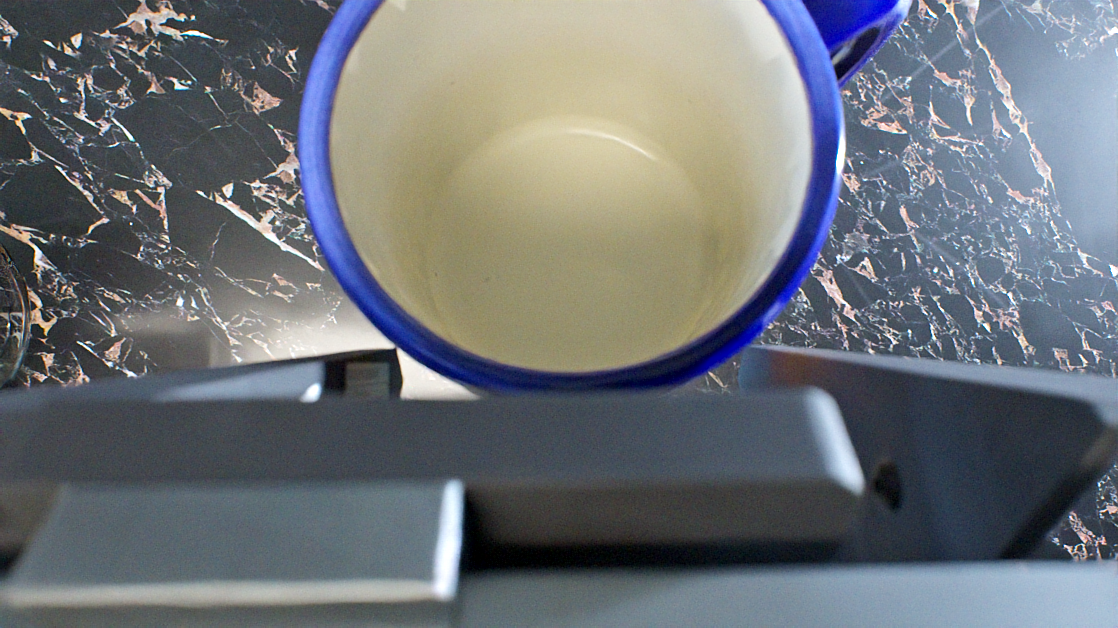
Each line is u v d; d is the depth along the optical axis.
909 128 0.363
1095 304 0.376
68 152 0.334
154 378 0.076
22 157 0.333
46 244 0.336
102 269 0.339
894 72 0.361
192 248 0.341
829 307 0.366
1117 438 0.052
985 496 0.065
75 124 0.334
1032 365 0.376
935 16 0.361
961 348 0.372
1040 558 0.383
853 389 0.094
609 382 0.104
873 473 0.085
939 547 0.073
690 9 0.136
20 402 0.055
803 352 0.117
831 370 0.101
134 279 0.340
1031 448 0.059
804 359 0.112
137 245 0.339
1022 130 0.368
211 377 0.076
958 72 0.363
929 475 0.075
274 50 0.338
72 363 0.340
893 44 0.360
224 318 0.344
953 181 0.367
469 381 0.106
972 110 0.365
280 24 0.338
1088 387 0.061
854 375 0.093
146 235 0.339
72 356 0.340
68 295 0.338
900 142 0.363
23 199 0.334
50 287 0.338
